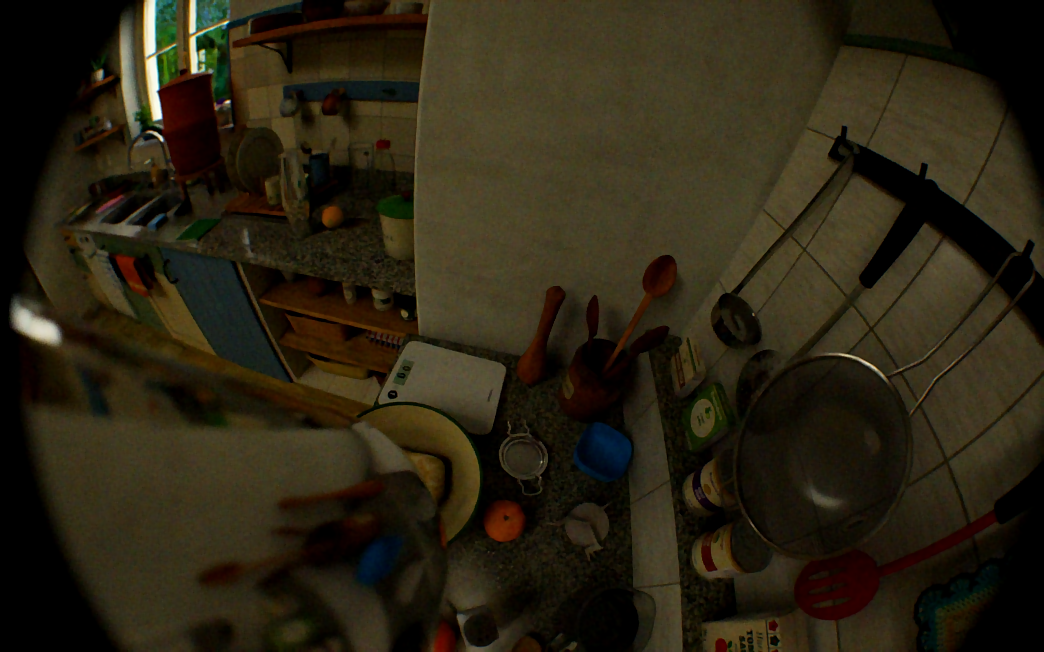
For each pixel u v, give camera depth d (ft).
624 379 1.730
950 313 0.404
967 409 0.318
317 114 2.958
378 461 0.194
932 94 0.319
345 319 3.185
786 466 0.873
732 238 1.517
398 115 3.079
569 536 1.409
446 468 1.544
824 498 0.728
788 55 0.797
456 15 0.881
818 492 0.761
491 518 1.354
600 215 1.531
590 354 1.821
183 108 1.783
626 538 1.537
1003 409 0.207
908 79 0.391
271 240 2.561
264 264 2.396
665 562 1.175
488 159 1.363
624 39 0.925
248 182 2.616
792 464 0.863
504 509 1.391
